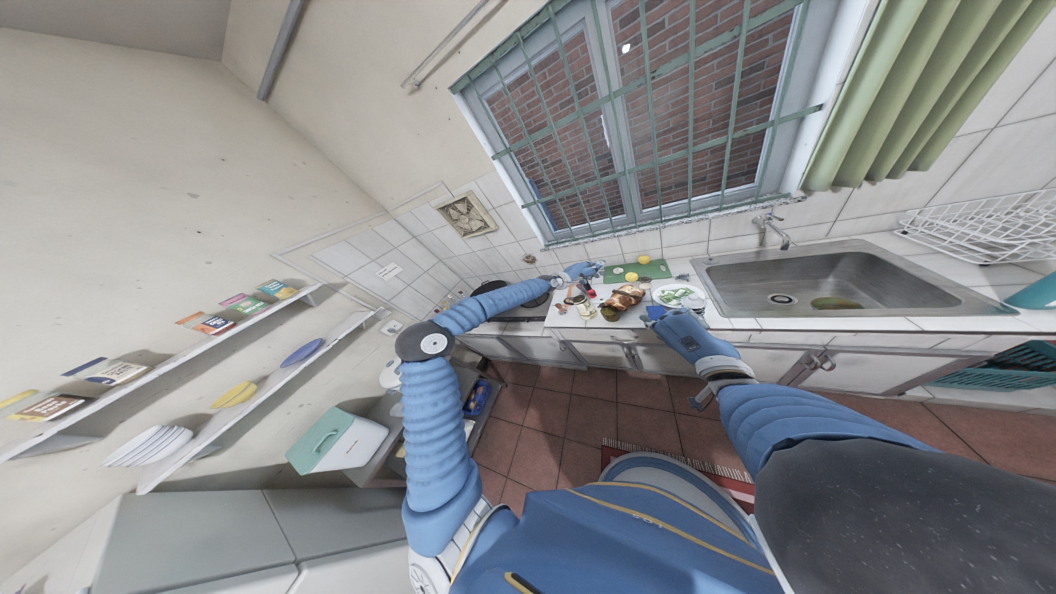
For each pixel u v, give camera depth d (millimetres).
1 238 553
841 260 824
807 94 655
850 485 70
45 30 632
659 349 1018
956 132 536
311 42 789
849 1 507
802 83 641
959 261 632
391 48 746
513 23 631
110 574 415
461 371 1516
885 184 709
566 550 294
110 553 450
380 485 874
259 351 877
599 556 280
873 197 744
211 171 853
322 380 1023
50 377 571
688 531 394
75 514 569
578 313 1074
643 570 259
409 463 332
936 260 658
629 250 1194
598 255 1282
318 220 1116
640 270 1158
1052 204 590
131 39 733
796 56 607
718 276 1031
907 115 547
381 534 758
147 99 762
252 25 792
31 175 593
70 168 636
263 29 793
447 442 345
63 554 487
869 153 604
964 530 54
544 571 272
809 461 83
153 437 603
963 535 53
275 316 931
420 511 314
